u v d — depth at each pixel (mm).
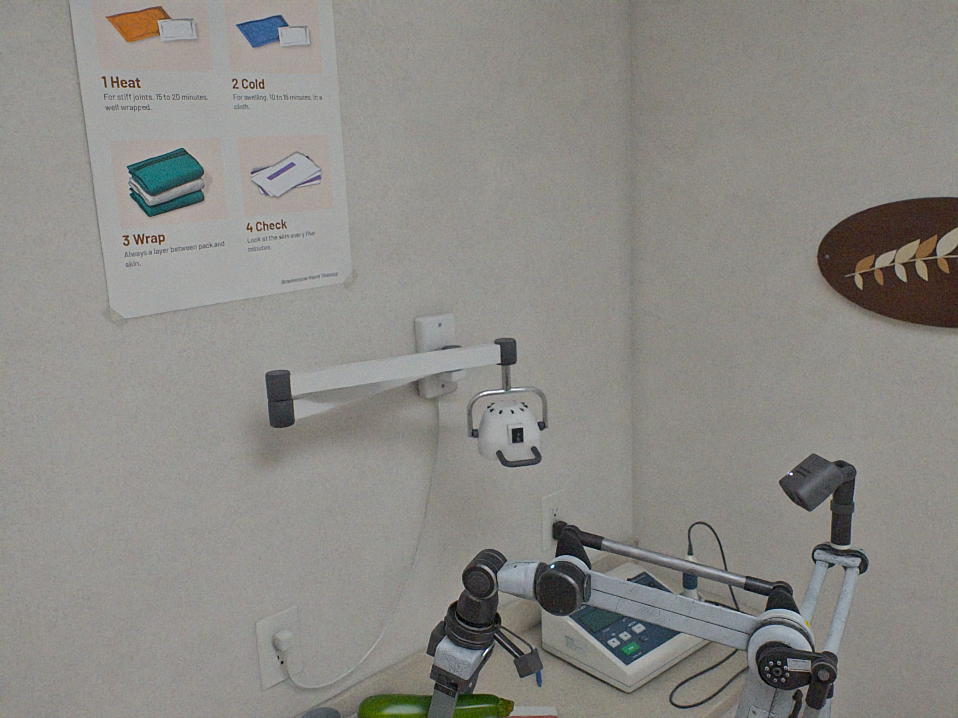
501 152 1799
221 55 1363
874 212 1702
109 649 1366
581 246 2006
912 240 1664
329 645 1659
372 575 1709
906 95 1642
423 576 1802
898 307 1704
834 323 1816
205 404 1423
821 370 1853
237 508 1488
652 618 1078
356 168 1563
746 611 2058
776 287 1889
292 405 1389
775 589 1045
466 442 1837
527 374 1938
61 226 1239
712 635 1054
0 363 1208
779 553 2001
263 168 1436
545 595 1082
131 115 1283
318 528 1607
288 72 1445
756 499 2017
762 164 1860
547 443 2014
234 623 1512
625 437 2216
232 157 1397
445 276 1738
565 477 2074
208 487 1446
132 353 1331
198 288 1387
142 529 1378
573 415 2064
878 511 1824
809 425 1895
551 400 2004
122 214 1292
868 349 1777
